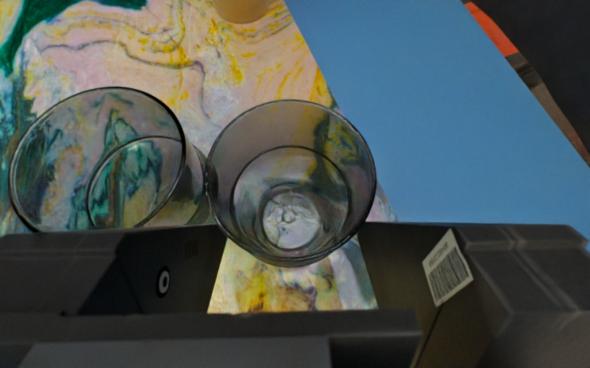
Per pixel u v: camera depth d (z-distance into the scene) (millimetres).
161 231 77
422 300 78
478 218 246
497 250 59
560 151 268
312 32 306
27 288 51
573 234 60
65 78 280
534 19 278
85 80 280
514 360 55
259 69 288
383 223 111
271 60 292
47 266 55
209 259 121
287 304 221
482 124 275
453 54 300
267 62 291
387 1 321
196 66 288
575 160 265
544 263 56
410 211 247
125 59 289
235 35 301
